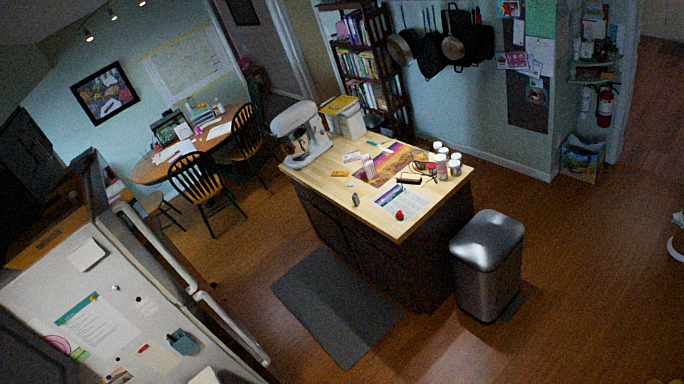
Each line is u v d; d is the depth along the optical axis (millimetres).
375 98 3749
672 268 2032
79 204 1168
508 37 2417
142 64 3854
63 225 1005
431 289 2248
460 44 2559
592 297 2111
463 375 2035
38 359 918
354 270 2887
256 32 5522
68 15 2264
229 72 4546
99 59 3541
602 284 2147
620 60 2314
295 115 2340
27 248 945
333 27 3955
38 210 1029
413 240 1901
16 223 980
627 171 2753
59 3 1445
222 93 4600
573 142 2831
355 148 2481
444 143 3737
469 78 2960
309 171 2436
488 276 1869
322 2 3361
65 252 1038
